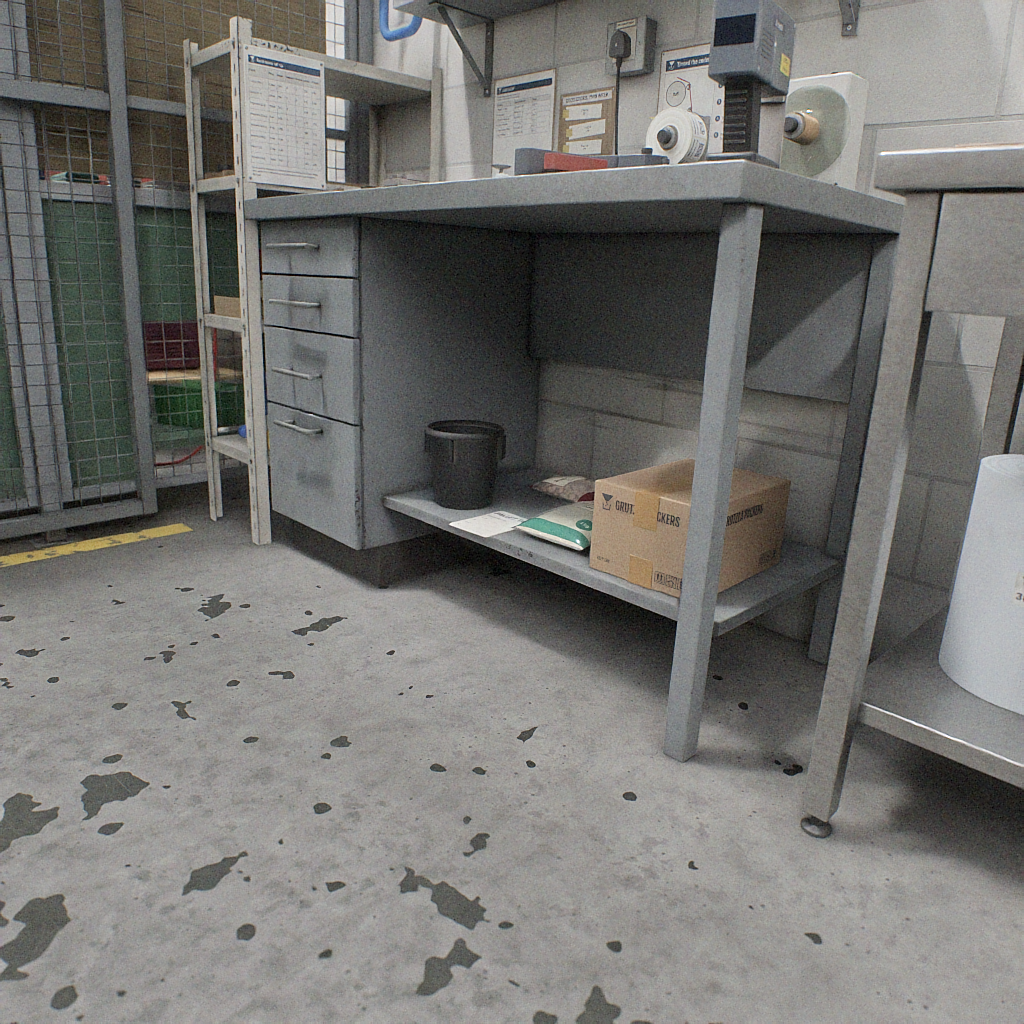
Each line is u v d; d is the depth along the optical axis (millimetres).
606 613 1749
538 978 821
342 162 2518
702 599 1133
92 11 1870
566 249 1854
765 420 1619
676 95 1627
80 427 2061
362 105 2330
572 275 1855
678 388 1758
